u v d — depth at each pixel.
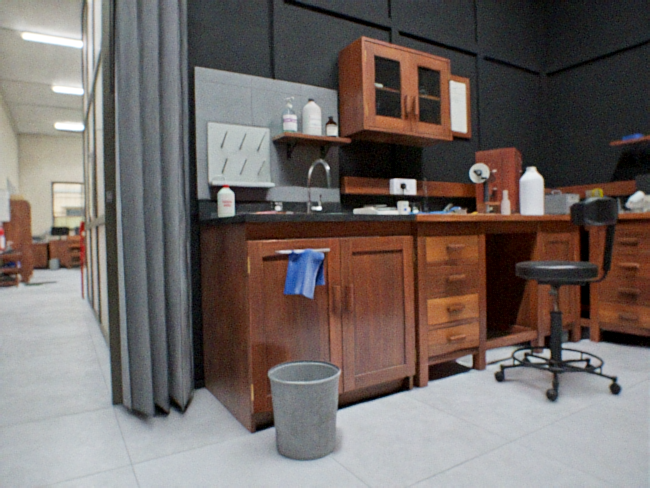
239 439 1.632
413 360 2.073
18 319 4.174
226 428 1.729
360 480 1.338
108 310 1.975
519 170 2.916
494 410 1.831
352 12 2.672
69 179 11.766
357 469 1.403
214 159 2.206
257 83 2.341
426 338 2.137
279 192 2.410
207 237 2.080
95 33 3.675
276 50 2.407
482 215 2.311
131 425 1.766
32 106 9.015
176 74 1.784
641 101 3.111
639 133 3.132
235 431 1.701
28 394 2.127
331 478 1.354
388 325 2.003
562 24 3.592
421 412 1.838
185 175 1.969
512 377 2.233
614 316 2.732
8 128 9.174
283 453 1.494
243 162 2.286
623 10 3.182
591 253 2.846
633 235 2.625
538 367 1.989
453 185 3.039
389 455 1.487
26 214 7.836
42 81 7.605
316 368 1.677
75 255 10.774
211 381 2.100
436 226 2.179
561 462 1.394
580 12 3.458
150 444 1.599
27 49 6.280
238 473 1.394
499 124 3.434
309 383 1.435
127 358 1.781
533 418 1.736
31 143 11.298
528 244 2.707
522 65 3.553
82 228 5.515
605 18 3.296
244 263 1.674
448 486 1.290
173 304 1.870
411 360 2.067
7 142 8.959
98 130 3.523
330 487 1.305
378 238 1.964
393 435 1.635
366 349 1.939
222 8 2.273
